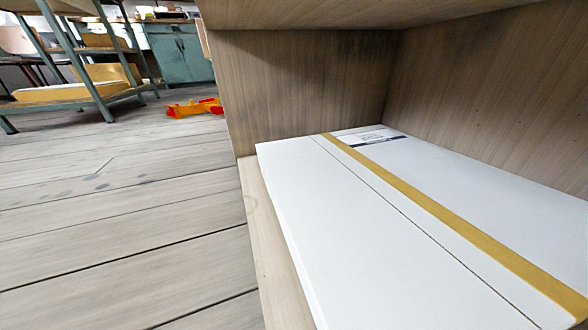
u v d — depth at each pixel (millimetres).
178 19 2583
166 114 1365
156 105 1723
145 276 301
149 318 250
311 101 459
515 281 146
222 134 909
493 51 303
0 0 1044
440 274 153
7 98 2821
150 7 2866
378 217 211
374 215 214
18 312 263
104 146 834
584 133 240
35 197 509
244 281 287
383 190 253
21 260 336
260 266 213
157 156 715
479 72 326
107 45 1520
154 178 569
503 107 306
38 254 346
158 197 485
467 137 363
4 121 1038
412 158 329
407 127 484
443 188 251
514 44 281
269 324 165
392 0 213
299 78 422
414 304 135
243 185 357
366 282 150
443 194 240
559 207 212
